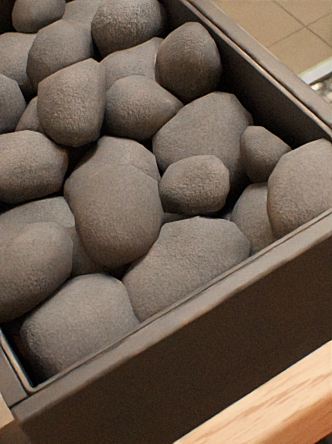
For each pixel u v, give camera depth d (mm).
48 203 577
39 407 430
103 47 663
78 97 571
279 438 362
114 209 518
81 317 500
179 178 554
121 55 653
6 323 573
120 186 525
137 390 470
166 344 453
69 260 527
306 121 542
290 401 364
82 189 535
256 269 464
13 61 676
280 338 529
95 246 524
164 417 513
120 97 596
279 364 556
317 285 507
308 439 384
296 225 496
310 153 514
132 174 533
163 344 451
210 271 518
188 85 610
